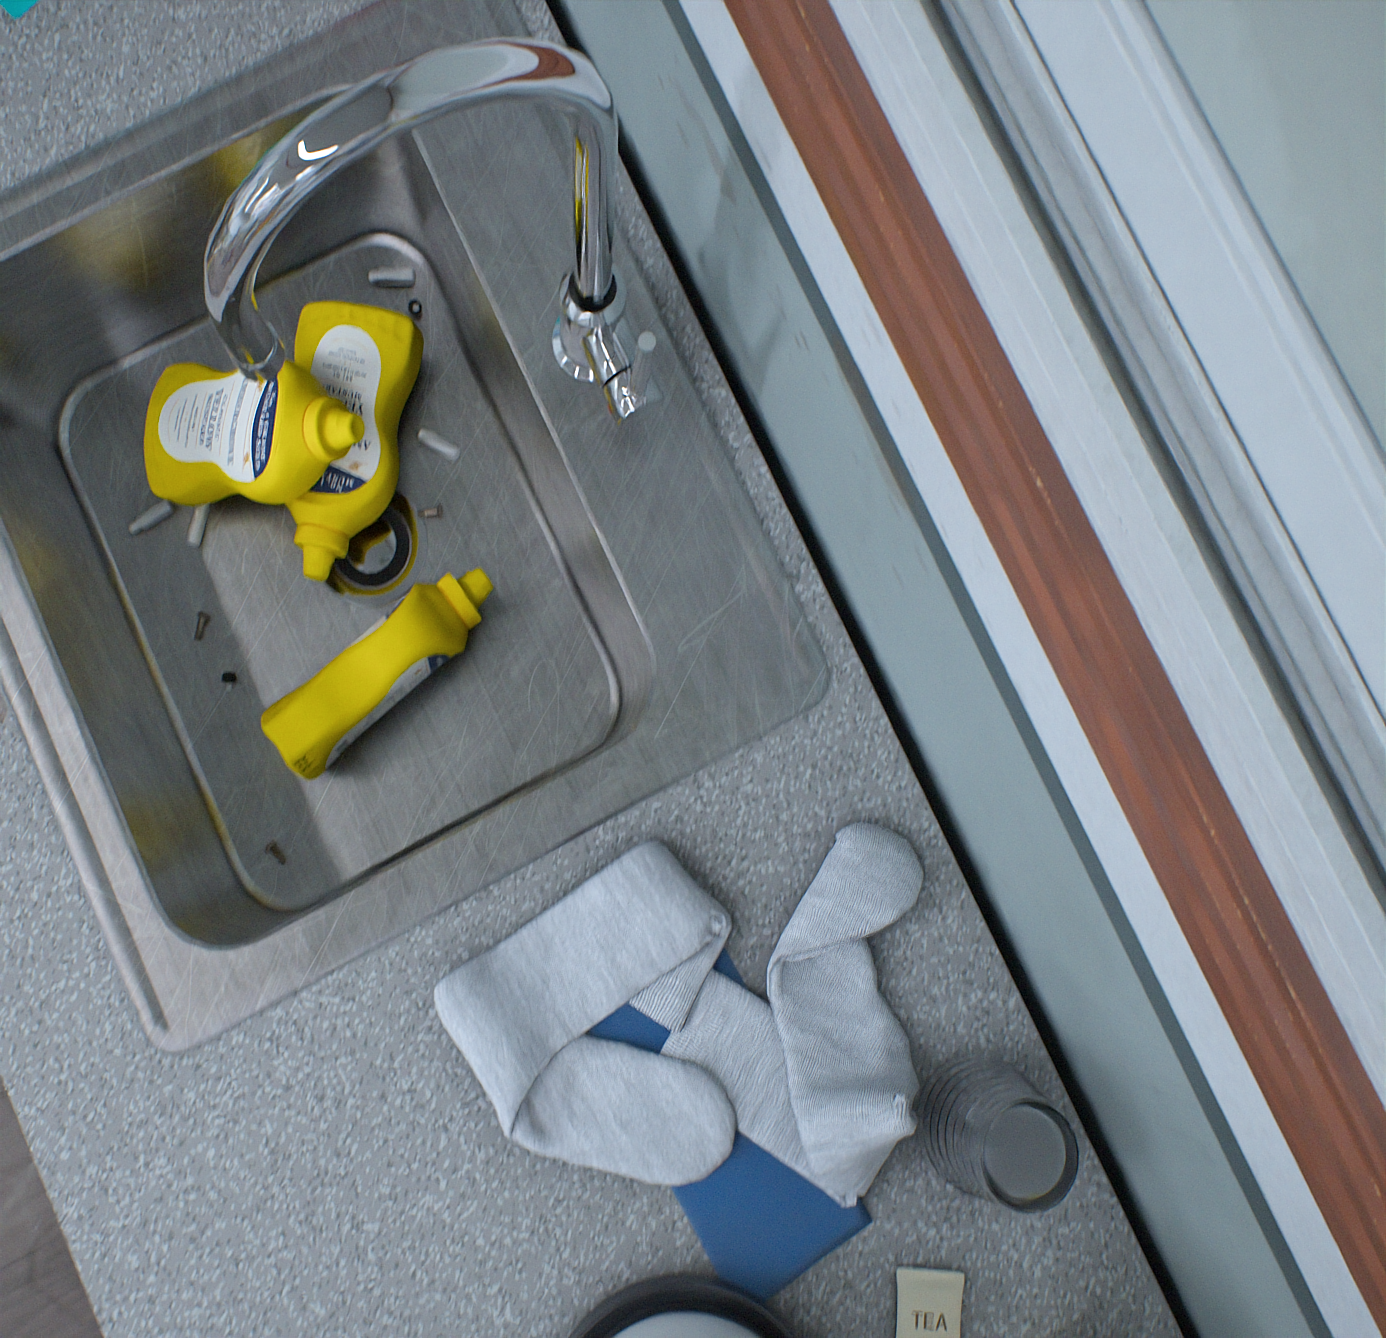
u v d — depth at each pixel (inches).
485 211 35.14
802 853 33.41
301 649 40.71
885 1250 32.37
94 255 36.71
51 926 33.16
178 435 38.82
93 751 33.63
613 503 34.28
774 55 22.49
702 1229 32.36
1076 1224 32.44
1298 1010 19.54
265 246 22.00
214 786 40.24
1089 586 20.18
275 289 41.95
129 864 33.24
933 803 35.33
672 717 33.68
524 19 35.83
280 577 40.95
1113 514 19.66
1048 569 20.78
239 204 21.38
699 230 33.36
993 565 24.59
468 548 41.06
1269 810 19.01
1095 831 25.38
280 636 40.75
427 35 35.67
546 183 35.23
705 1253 32.35
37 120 35.48
